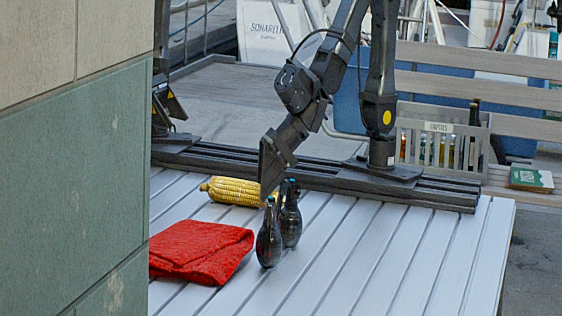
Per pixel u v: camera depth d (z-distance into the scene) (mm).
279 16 5032
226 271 1858
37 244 1166
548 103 4151
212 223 2017
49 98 1166
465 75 5407
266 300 1788
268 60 9113
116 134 1363
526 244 4933
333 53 2269
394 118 2418
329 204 2336
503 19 10421
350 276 1921
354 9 2260
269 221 1883
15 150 1098
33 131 1135
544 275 4539
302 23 9270
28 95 1116
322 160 2552
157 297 1766
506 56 4198
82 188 1274
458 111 4158
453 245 2121
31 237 1150
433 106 4178
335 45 2269
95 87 1286
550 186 3837
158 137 2575
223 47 10794
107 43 1309
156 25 2532
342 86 4975
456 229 2267
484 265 2017
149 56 1452
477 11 10483
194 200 2298
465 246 2119
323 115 2261
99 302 1352
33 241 1156
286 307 1765
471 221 2281
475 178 3891
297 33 9165
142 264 1493
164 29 2536
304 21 9339
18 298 1130
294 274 1914
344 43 2276
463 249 2101
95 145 1301
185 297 1775
